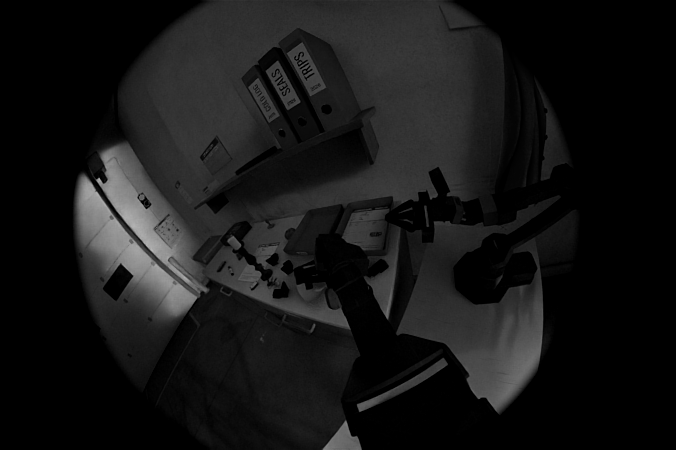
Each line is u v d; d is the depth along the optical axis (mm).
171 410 910
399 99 552
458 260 516
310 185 1048
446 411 57
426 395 75
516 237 288
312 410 852
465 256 502
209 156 1168
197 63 619
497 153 499
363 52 464
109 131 1294
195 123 980
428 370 322
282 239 1061
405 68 456
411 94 519
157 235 2287
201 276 2965
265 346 1465
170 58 586
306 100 452
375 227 752
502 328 282
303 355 1263
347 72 542
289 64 390
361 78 544
